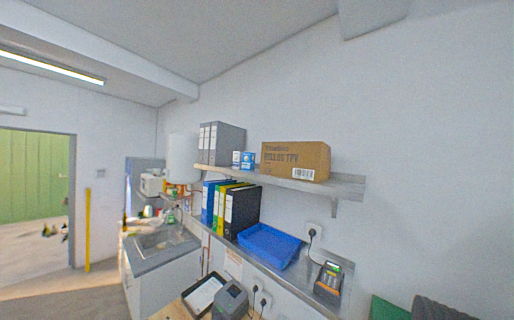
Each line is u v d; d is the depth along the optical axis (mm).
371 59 652
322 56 794
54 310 1485
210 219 1027
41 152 3134
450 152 499
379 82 632
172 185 1674
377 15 580
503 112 428
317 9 738
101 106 2127
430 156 531
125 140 2386
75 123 1941
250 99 1146
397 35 594
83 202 2064
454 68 494
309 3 713
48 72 1586
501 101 430
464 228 474
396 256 584
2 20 725
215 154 941
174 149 1321
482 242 448
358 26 638
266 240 872
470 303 458
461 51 483
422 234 539
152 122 2668
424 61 542
